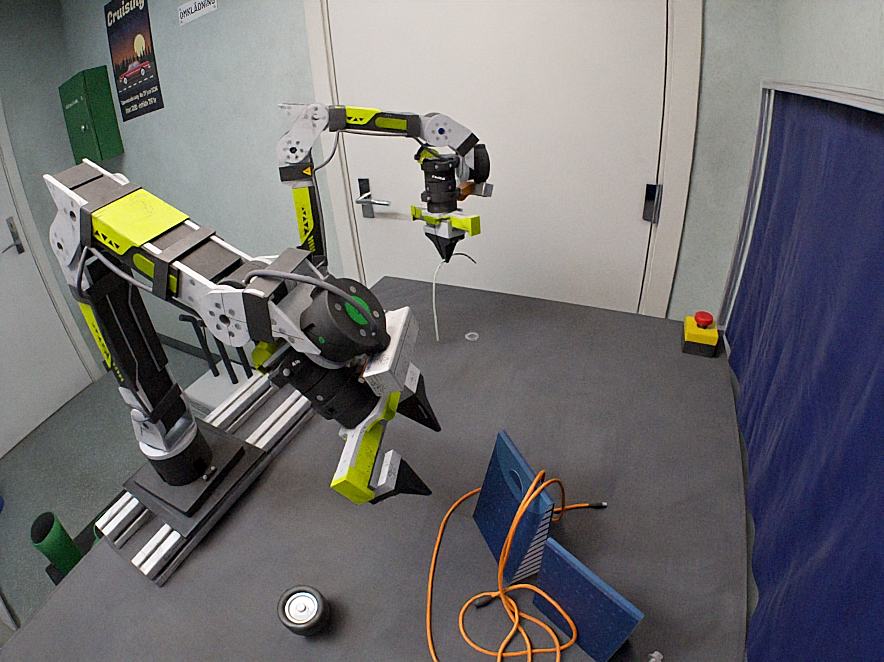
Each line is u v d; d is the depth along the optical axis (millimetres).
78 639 360
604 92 900
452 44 972
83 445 1717
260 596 467
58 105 1623
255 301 318
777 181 632
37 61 1411
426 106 1088
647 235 1034
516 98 989
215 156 1481
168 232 352
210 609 442
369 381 336
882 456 251
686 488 573
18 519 1272
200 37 1221
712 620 398
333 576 498
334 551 530
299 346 333
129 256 330
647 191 970
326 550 531
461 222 746
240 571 496
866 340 309
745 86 755
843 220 376
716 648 366
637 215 1020
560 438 686
